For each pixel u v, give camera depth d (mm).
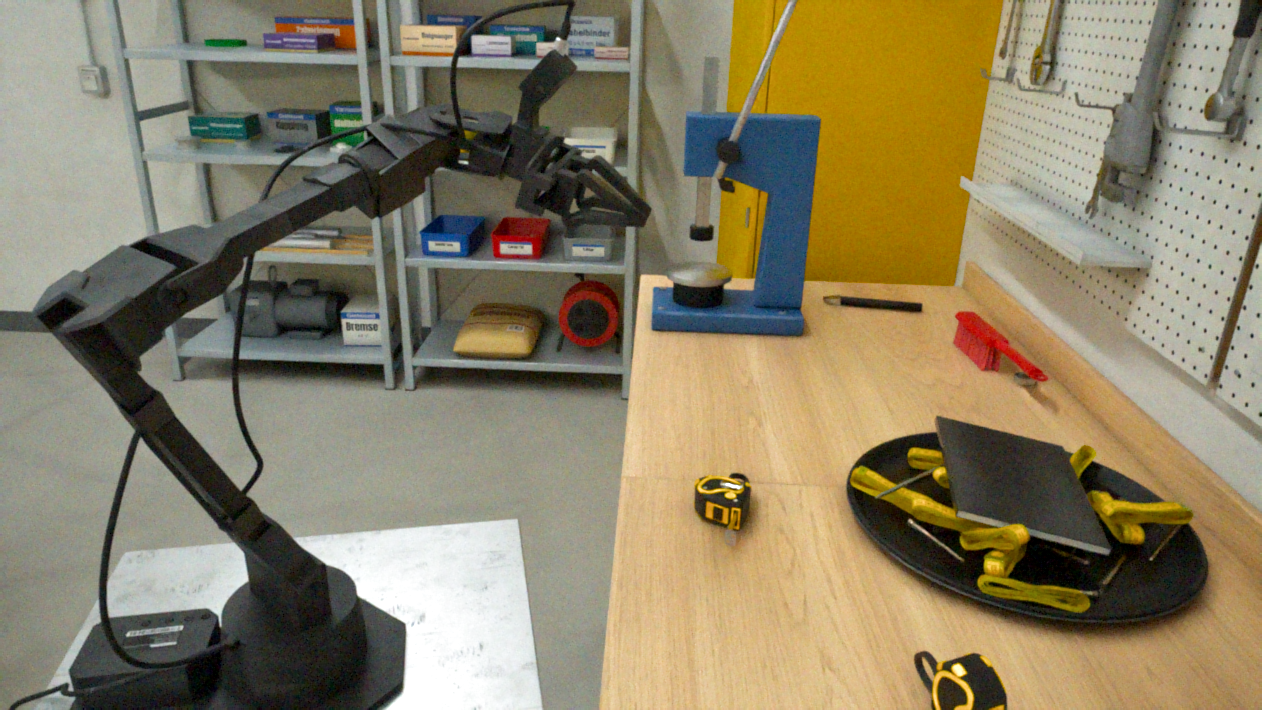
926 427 1312
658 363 1516
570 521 2640
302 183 753
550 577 2386
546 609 2262
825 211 2021
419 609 952
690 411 1344
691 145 1571
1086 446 1173
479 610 953
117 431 3104
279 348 3487
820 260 2065
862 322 1731
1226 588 964
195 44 3349
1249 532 997
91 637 824
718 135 1562
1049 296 1570
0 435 3057
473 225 3553
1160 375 1217
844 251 2054
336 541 1066
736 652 853
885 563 993
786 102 1936
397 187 799
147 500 2695
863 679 823
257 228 692
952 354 1585
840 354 1573
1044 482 1075
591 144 3126
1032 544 1028
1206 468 1093
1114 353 1341
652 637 870
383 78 3030
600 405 3387
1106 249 1269
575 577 2388
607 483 2850
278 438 3082
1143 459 1216
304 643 787
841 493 1131
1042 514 1008
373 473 2875
